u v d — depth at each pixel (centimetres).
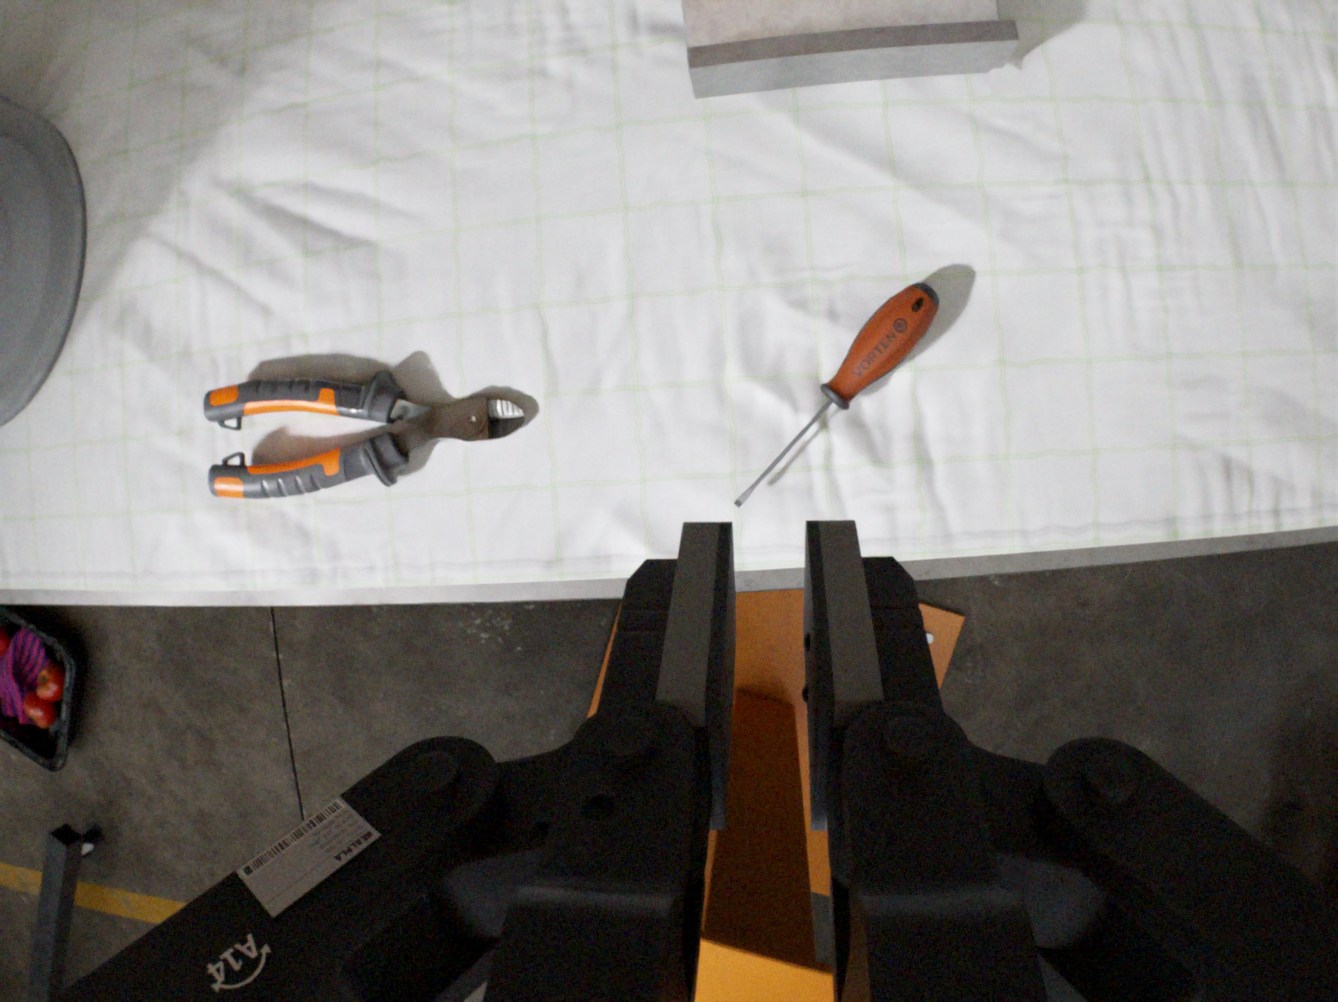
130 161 47.8
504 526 45.2
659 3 43.2
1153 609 125.5
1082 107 40.5
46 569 49.6
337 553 46.5
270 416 46.8
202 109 47.0
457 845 7.0
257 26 46.3
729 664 10.3
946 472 42.2
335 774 144.3
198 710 147.8
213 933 5.9
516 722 139.4
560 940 5.4
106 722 151.2
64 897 140.7
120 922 153.6
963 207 41.6
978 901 5.4
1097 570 126.6
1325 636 121.3
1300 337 39.4
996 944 5.1
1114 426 41.0
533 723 139.0
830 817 8.4
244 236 46.7
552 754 8.3
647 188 43.7
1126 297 40.7
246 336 46.9
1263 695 123.1
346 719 143.5
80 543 49.1
